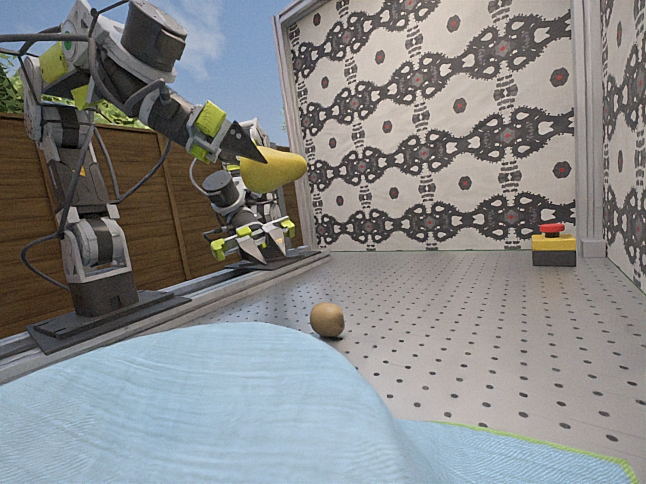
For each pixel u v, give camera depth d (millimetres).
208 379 175
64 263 455
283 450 109
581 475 161
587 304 370
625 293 385
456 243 783
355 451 93
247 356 181
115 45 284
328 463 92
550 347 291
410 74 768
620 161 450
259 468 108
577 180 582
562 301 390
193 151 373
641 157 367
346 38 855
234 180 584
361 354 331
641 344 272
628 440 179
